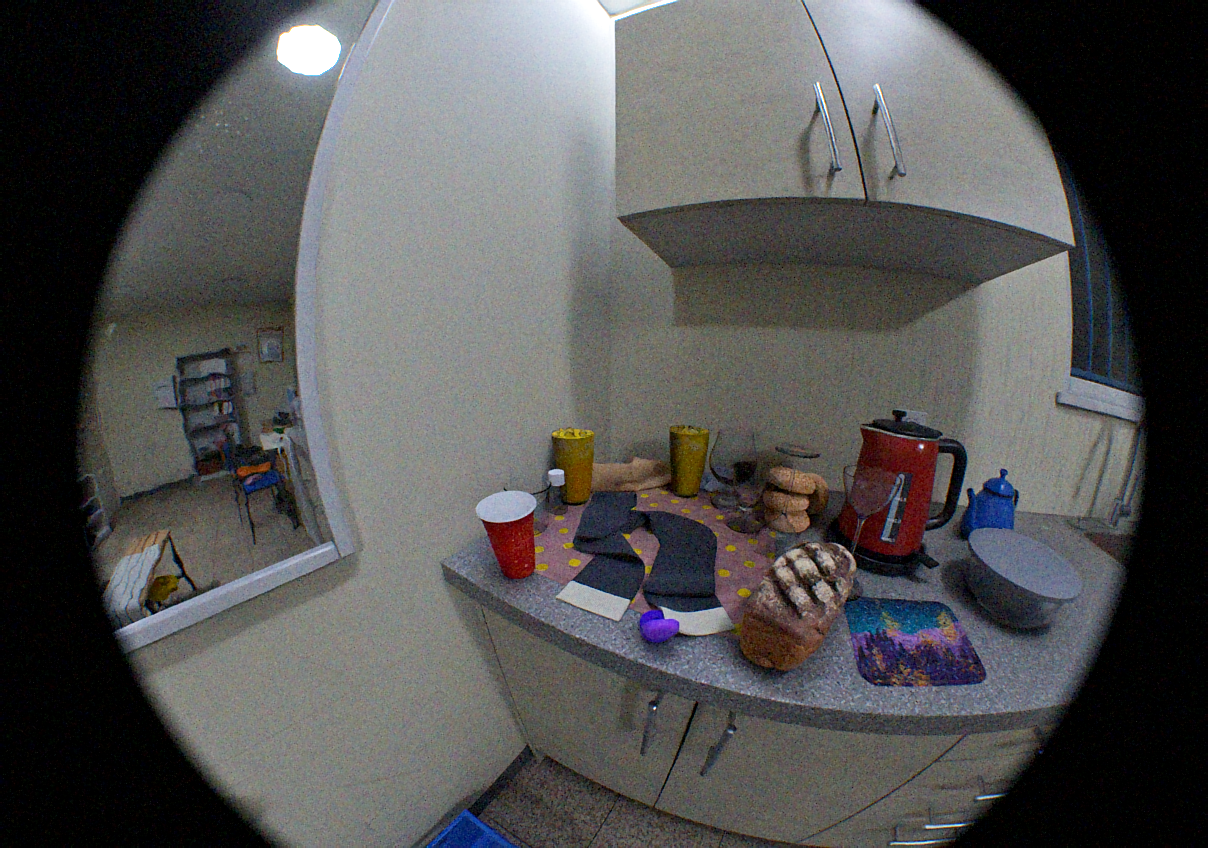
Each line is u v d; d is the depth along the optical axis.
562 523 0.550
